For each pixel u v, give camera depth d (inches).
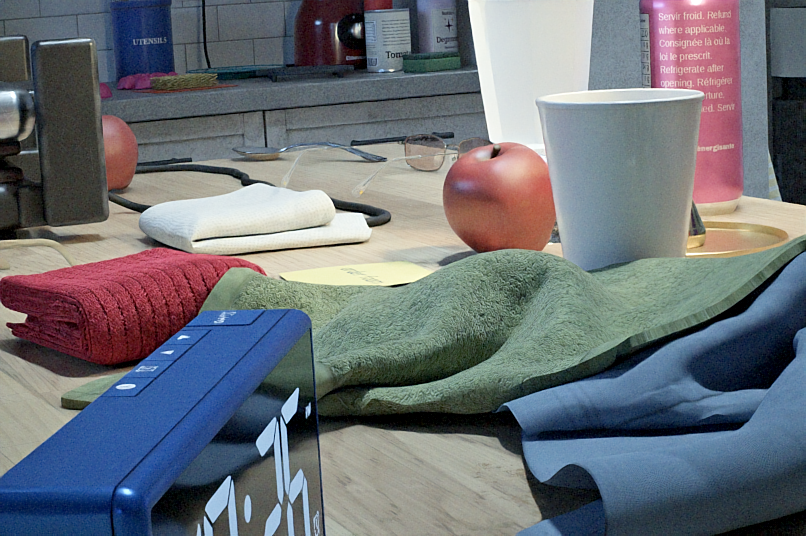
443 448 21.76
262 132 109.49
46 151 41.37
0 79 52.87
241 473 13.13
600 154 28.58
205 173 57.05
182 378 13.46
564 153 29.05
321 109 111.12
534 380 21.97
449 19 120.46
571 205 29.29
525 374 22.09
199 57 130.72
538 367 22.77
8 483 10.70
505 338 25.34
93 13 126.45
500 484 20.06
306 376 15.89
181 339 15.00
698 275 26.52
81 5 125.94
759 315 22.43
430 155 48.95
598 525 17.58
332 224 41.05
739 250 34.34
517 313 25.46
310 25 122.92
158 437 11.67
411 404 22.70
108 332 27.00
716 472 17.05
